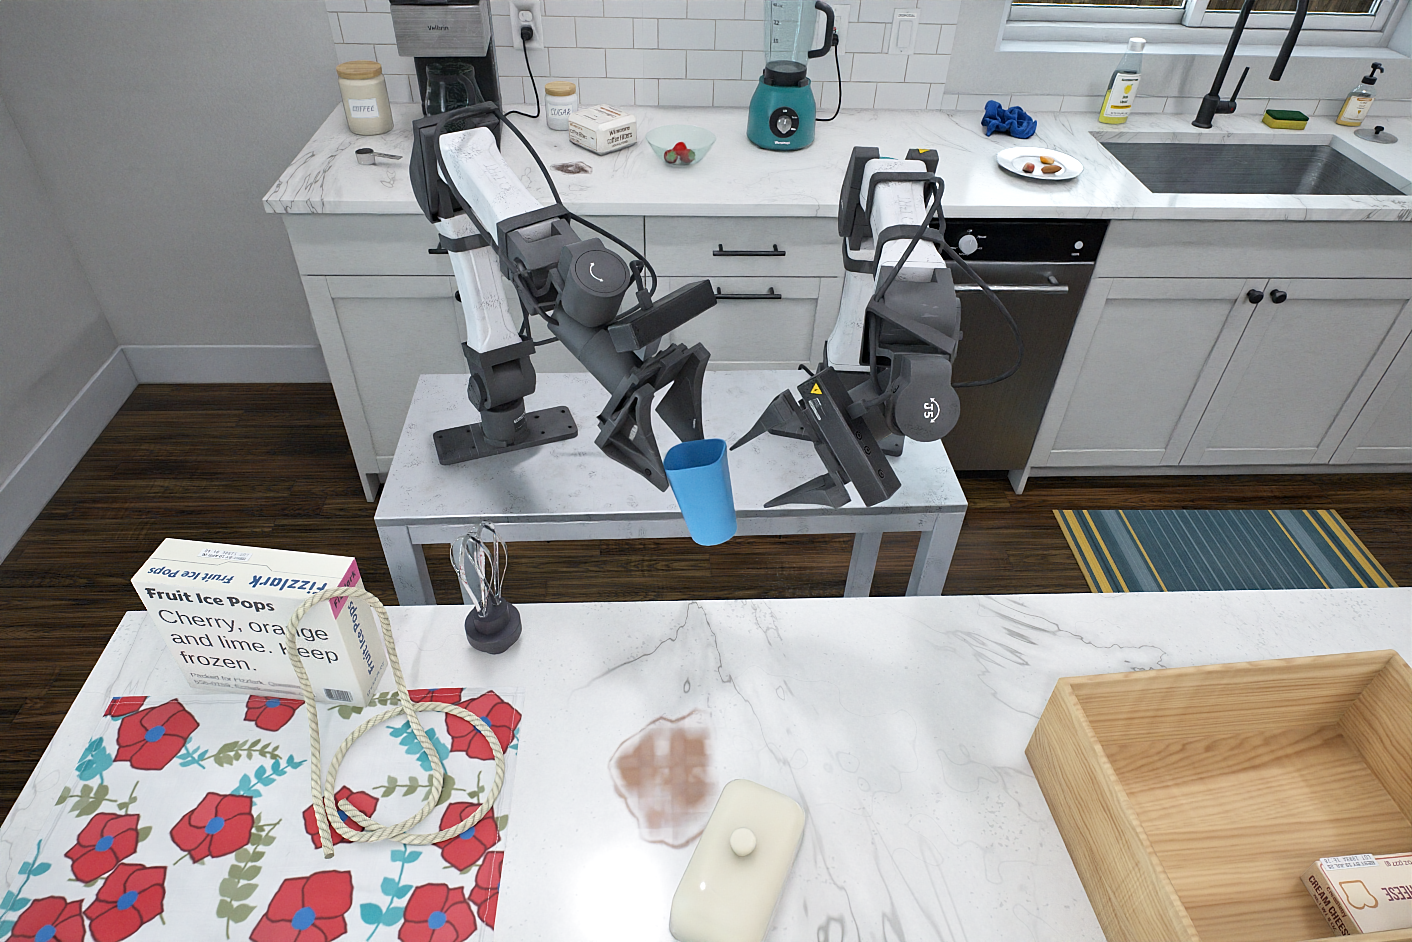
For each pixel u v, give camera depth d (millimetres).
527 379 1189
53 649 2098
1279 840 858
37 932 768
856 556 1701
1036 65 2424
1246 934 790
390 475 1217
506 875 818
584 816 864
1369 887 793
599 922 789
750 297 2102
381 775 890
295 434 2740
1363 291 2230
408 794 875
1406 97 2534
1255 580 2386
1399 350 2357
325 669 912
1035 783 906
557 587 2295
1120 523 2541
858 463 764
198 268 2685
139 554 2338
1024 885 826
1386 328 2317
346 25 2265
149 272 2685
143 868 812
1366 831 868
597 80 2383
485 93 2183
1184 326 2280
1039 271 2133
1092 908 812
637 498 1196
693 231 2032
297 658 861
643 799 880
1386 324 2308
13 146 2382
